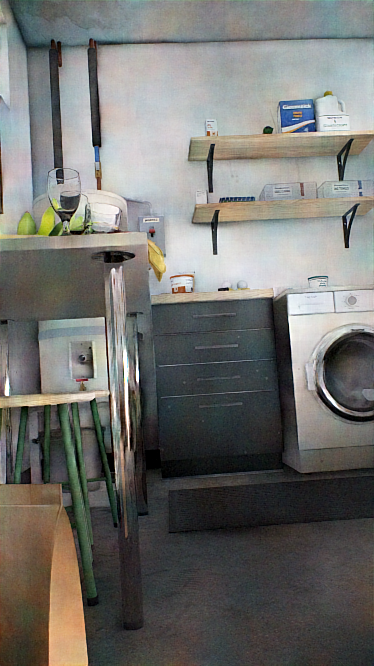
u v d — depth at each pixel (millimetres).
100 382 2534
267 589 1180
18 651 622
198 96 3184
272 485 2284
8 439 1919
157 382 2567
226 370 2590
